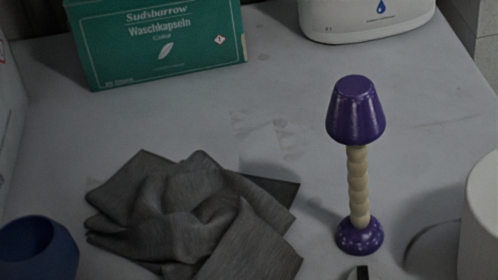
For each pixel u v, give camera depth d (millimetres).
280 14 895
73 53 830
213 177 635
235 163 695
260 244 601
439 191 668
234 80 793
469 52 980
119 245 613
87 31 731
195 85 786
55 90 778
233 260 583
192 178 625
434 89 783
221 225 608
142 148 710
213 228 601
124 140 718
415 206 654
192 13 758
